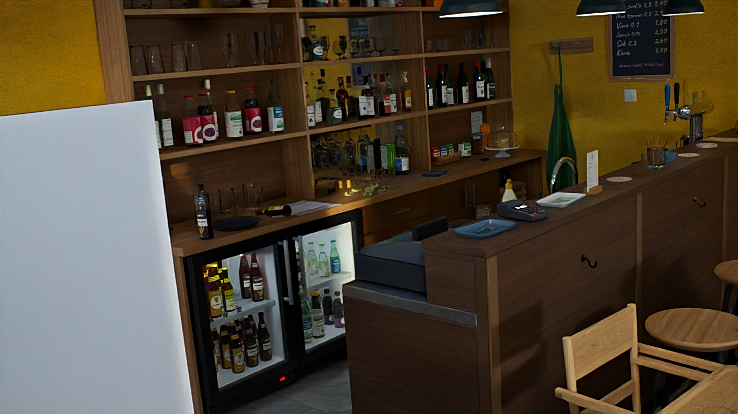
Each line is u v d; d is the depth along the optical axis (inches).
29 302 49.12
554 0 206.57
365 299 99.19
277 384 149.58
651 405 94.99
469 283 86.22
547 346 96.59
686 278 132.88
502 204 98.43
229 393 139.12
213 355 135.65
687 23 182.71
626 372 116.61
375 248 100.13
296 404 144.58
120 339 54.25
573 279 100.24
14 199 47.81
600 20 198.43
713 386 74.90
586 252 102.37
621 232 110.30
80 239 51.34
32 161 48.43
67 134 49.98
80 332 51.94
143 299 55.33
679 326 94.38
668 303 127.35
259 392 146.27
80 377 52.22
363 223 164.05
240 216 149.10
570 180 212.38
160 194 55.57
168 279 56.73
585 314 103.90
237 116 150.93
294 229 147.54
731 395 72.65
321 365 158.31
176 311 57.50
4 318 48.01
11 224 47.81
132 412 55.48
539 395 96.25
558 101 206.06
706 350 88.50
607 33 197.82
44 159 49.00
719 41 178.27
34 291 49.31
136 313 55.01
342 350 162.72
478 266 84.80
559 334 98.73
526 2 212.78
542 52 212.53
